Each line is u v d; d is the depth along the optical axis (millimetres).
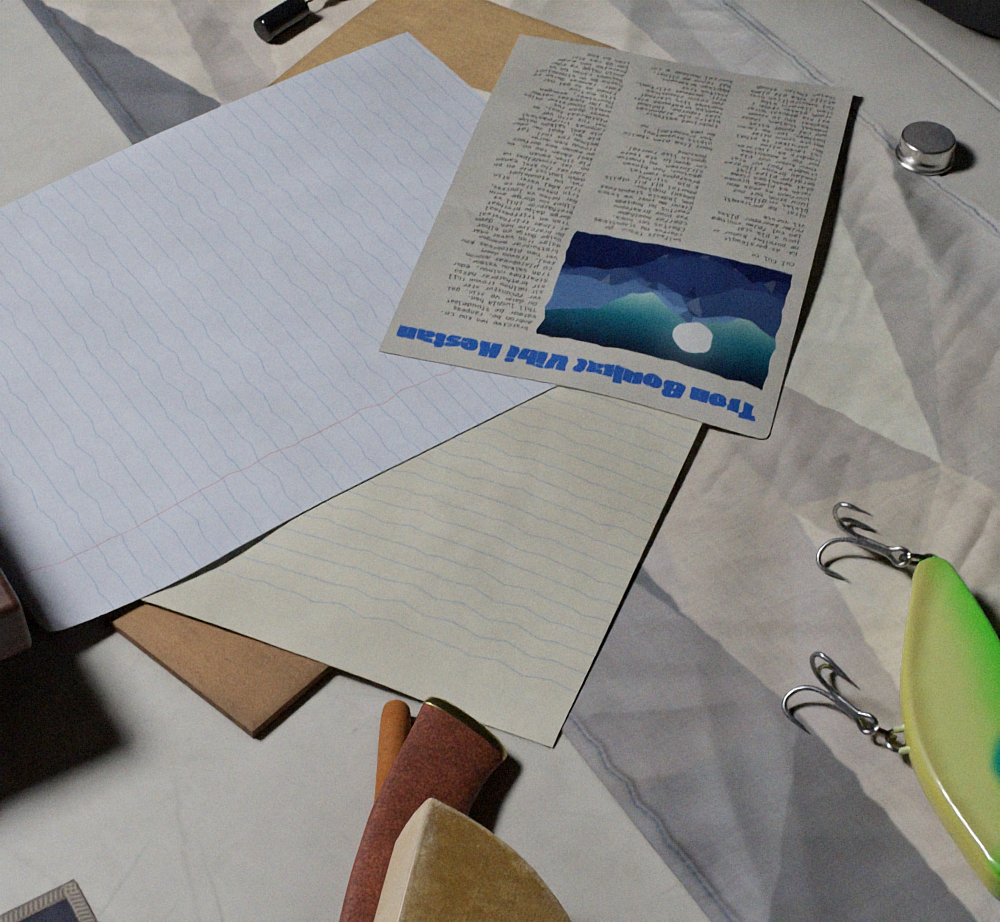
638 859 616
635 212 802
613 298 768
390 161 824
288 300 769
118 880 612
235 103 852
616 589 683
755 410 740
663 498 710
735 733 646
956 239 805
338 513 698
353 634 668
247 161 825
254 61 885
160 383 740
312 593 679
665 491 712
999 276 790
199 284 776
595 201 806
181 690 659
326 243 791
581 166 821
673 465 719
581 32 898
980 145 845
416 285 773
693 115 849
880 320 774
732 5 911
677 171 820
